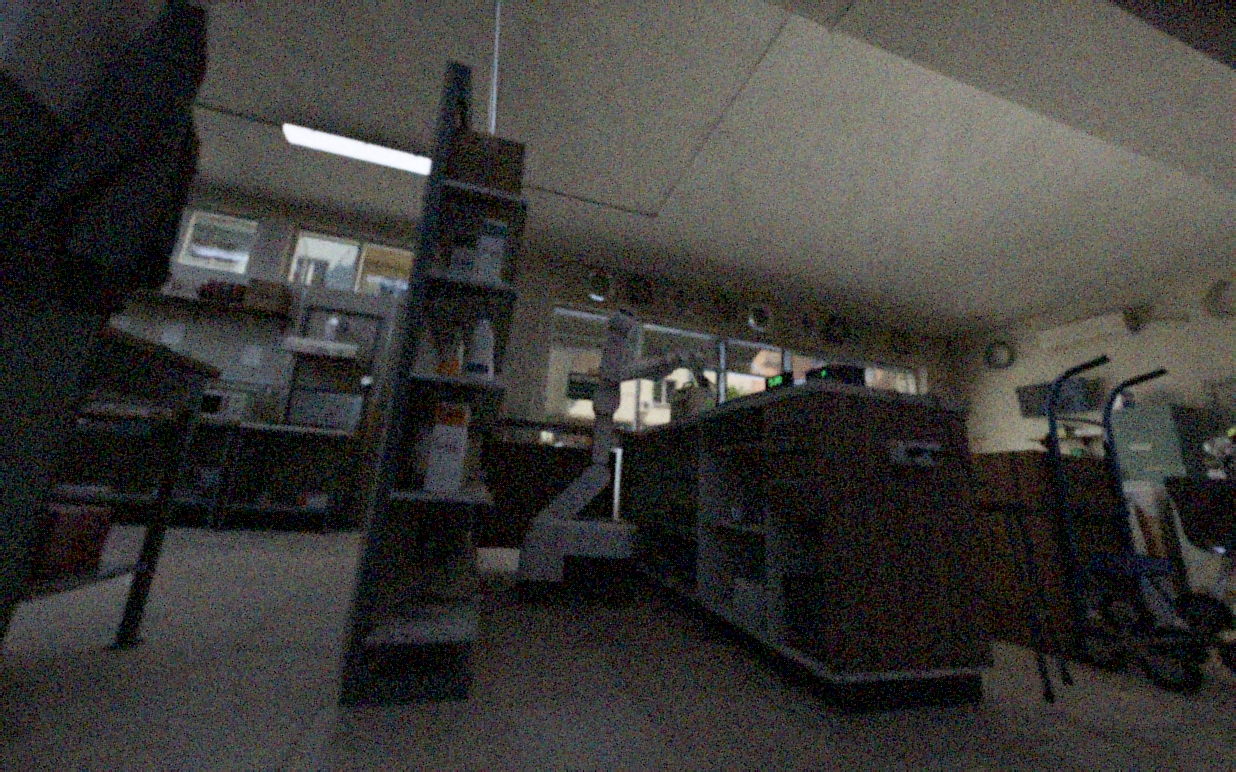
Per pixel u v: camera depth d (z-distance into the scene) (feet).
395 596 4.762
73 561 3.885
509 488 9.574
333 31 9.124
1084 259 15.283
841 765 3.163
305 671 4.018
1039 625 6.187
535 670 4.382
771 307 20.399
